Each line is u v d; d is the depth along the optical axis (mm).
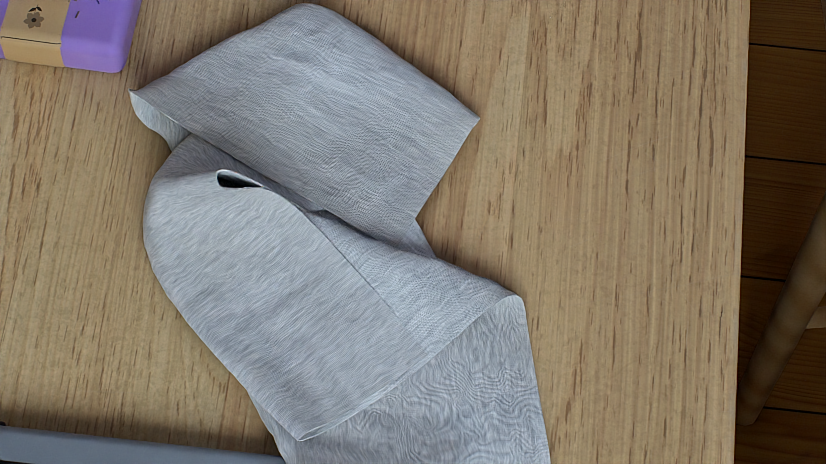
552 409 784
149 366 790
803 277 1350
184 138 833
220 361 791
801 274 1350
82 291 805
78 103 846
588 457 775
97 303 802
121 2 845
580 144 841
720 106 851
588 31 868
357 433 765
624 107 850
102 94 849
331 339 783
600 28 869
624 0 876
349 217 811
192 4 871
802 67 1733
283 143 826
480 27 868
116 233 817
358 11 871
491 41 865
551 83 855
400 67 839
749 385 1515
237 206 793
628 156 839
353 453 756
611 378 790
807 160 1689
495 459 762
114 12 842
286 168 820
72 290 805
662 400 786
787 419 1577
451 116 831
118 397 783
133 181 829
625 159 838
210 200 786
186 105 825
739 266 816
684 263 815
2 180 828
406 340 785
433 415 772
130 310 801
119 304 802
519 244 818
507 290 795
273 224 797
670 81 856
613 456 775
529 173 834
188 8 870
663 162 837
